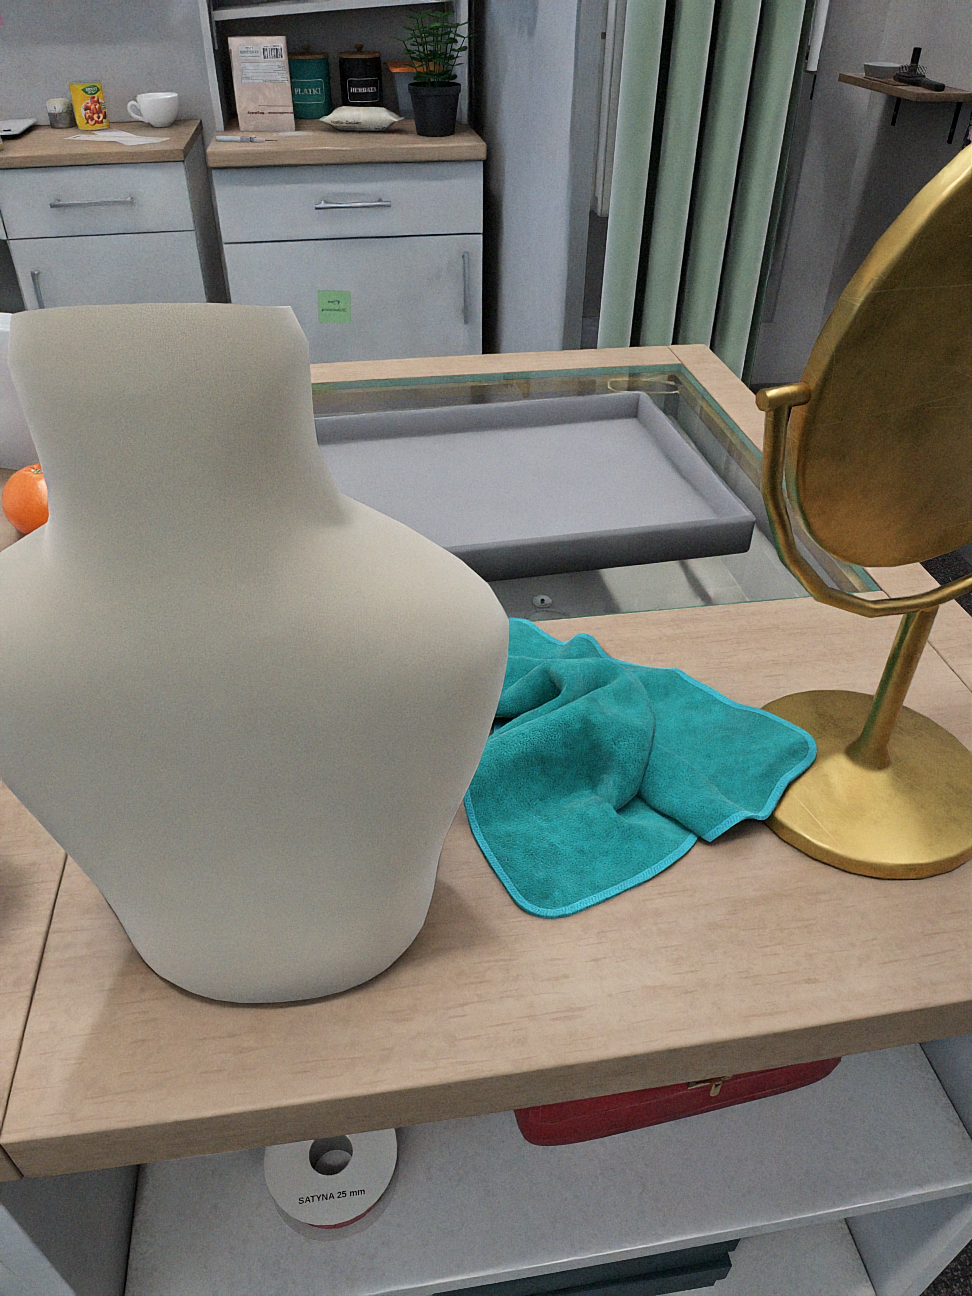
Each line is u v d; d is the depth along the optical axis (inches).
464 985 15.65
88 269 83.80
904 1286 28.11
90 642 10.56
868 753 18.61
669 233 60.55
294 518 10.37
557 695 20.10
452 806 13.97
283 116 82.79
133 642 10.54
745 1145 24.04
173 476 9.43
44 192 79.38
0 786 19.23
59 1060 14.51
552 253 66.89
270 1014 15.19
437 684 11.77
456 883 17.34
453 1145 24.05
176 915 13.82
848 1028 15.36
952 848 17.48
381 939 14.93
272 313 9.31
